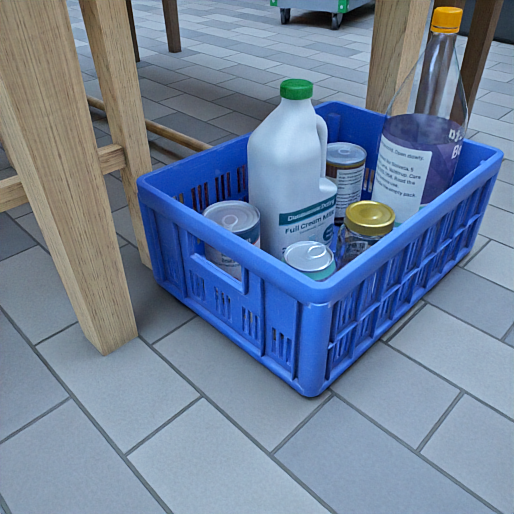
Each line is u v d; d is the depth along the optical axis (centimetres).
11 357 56.1
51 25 35.3
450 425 48.6
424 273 60.9
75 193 43.3
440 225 56.1
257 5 241.3
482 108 122.1
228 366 55.0
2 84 35.2
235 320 54.8
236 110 121.4
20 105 36.3
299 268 49.2
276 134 57.0
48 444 47.0
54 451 46.4
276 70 149.5
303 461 45.6
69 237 45.0
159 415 49.7
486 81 140.1
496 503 42.2
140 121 56.5
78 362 55.5
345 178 71.7
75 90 38.9
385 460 45.6
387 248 45.7
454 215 59.2
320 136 62.3
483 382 52.9
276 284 43.8
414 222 48.3
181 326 60.1
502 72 147.4
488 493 43.0
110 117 55.9
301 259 50.9
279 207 60.7
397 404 50.7
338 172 71.2
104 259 49.4
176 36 164.4
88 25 49.6
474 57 96.5
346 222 57.6
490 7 90.2
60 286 66.4
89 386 52.7
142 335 58.9
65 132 40.0
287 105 56.8
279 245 64.5
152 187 54.3
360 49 170.1
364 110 73.8
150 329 59.7
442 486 43.5
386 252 46.0
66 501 42.5
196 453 46.3
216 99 128.1
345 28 197.7
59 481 44.0
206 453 46.3
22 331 59.5
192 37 185.8
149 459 45.8
